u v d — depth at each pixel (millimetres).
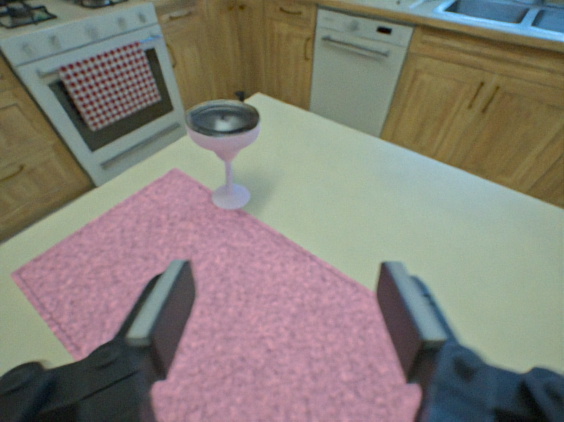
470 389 65
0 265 465
